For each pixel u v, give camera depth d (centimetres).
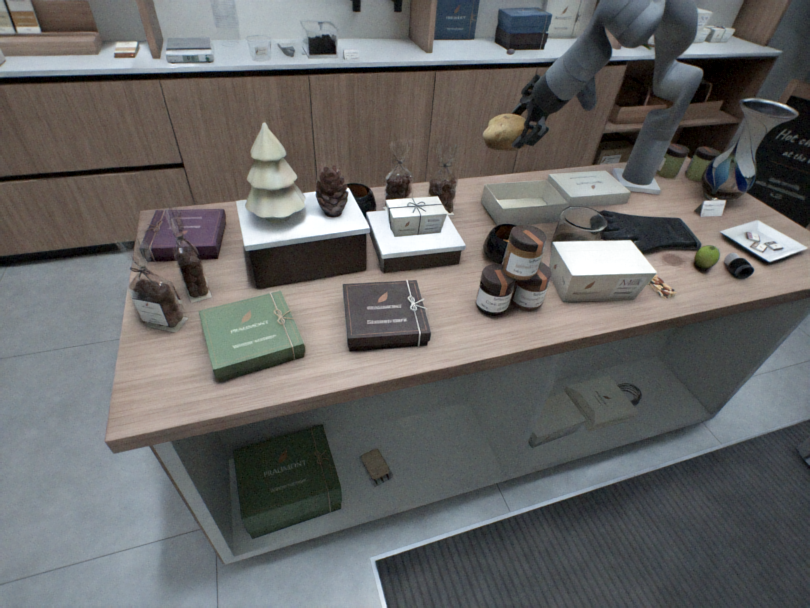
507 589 132.6
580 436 156.9
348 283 102.8
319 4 216.8
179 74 189.7
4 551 131.4
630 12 73.9
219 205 122.6
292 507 121.6
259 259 94.4
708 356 164.0
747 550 145.1
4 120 178.0
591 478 159.5
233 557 122.9
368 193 119.6
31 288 209.6
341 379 83.3
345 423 149.2
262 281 98.4
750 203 142.9
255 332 84.9
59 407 166.2
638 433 159.2
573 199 131.7
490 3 239.9
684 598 133.9
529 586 133.6
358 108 217.3
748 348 149.3
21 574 127.6
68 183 200.1
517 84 234.1
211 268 103.5
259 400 78.9
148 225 113.9
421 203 107.0
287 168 90.9
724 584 137.4
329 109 213.4
